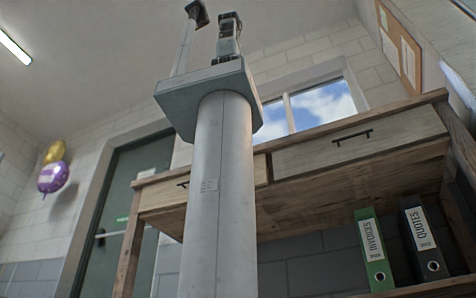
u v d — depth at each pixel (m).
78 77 2.961
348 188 1.083
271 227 1.349
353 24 2.327
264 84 2.398
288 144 1.145
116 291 1.087
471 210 1.099
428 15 1.141
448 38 1.014
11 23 2.450
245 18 2.468
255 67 2.579
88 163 2.929
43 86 3.049
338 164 0.997
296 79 2.349
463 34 0.989
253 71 2.554
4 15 2.384
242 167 0.722
